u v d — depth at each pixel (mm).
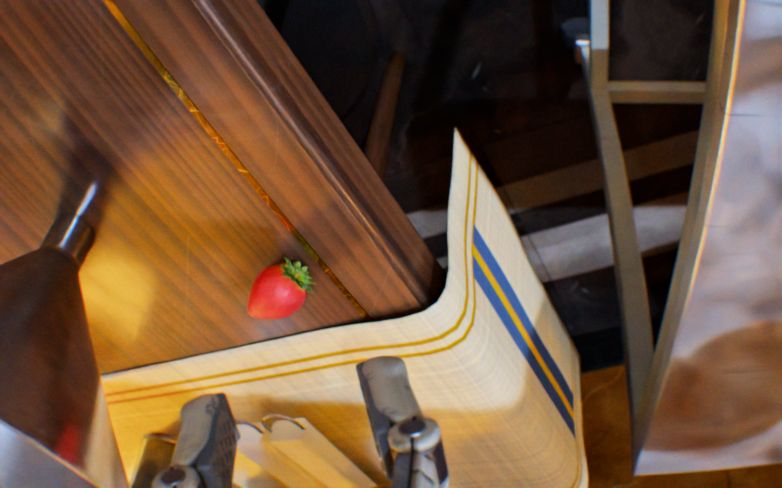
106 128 240
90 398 214
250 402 380
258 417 393
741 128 256
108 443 210
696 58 974
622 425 1334
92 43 211
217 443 160
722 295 334
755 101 245
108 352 365
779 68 231
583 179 1194
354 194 259
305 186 252
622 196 686
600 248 1317
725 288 329
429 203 1284
